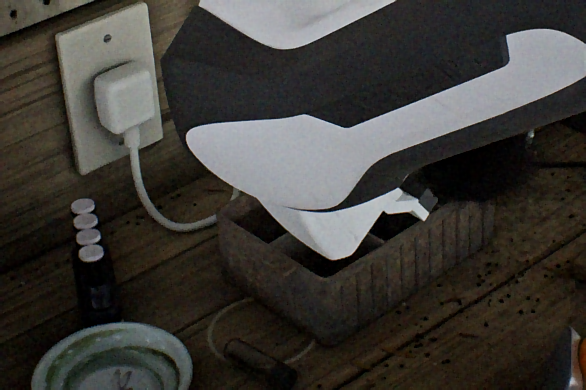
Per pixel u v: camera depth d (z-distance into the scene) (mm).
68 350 854
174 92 511
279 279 884
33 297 931
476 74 405
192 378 854
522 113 418
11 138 929
